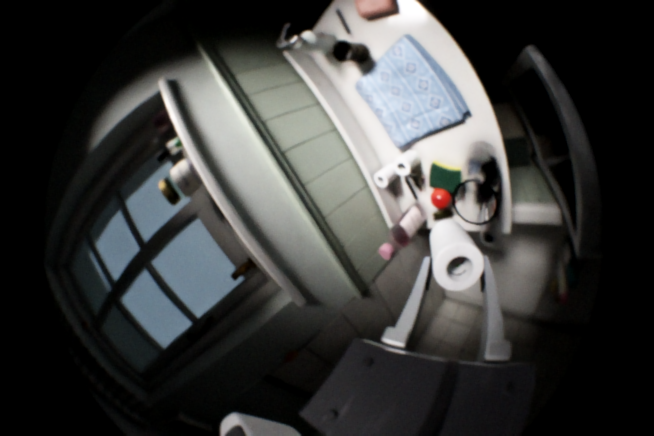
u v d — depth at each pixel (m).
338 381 0.070
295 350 0.368
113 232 0.235
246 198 0.329
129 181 0.259
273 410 0.368
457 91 0.164
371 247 0.490
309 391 0.425
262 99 0.304
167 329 0.314
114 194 0.226
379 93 0.287
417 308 0.097
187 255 0.362
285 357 0.353
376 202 0.490
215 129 0.275
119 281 0.221
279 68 0.308
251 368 0.340
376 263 0.506
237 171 0.314
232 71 0.250
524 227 0.469
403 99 0.264
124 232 0.263
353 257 0.458
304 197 0.372
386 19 0.123
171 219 0.323
